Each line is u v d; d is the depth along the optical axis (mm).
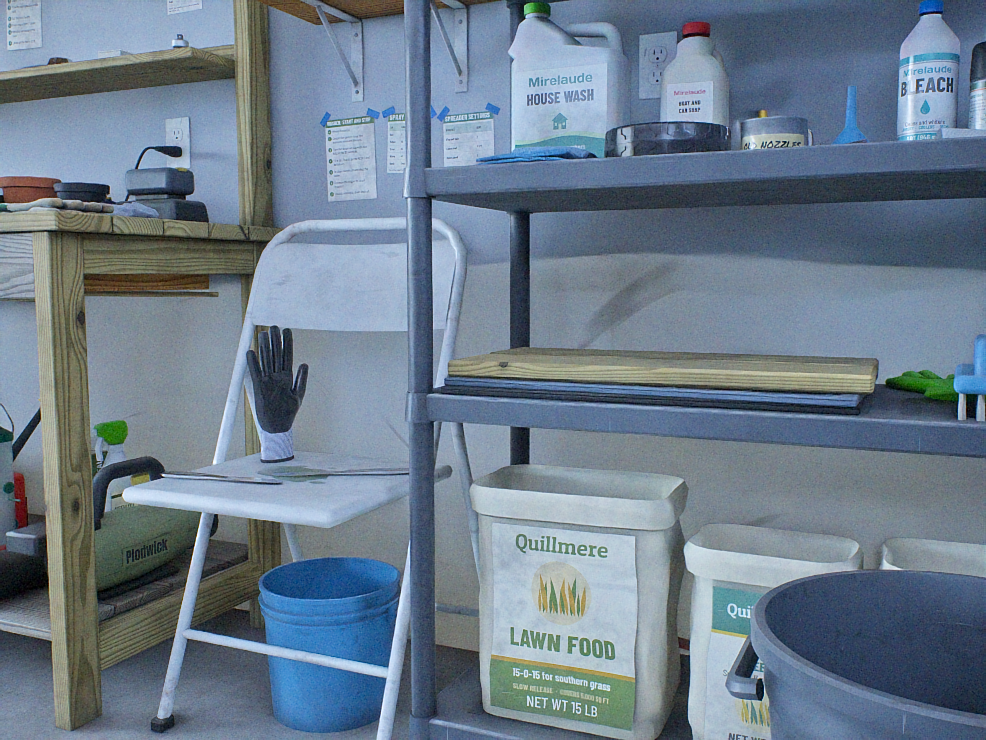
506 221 1848
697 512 1740
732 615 1289
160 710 1619
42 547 1650
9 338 2453
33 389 2433
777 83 1619
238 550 2096
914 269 1555
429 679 1440
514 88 1567
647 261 1739
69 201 1597
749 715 1287
